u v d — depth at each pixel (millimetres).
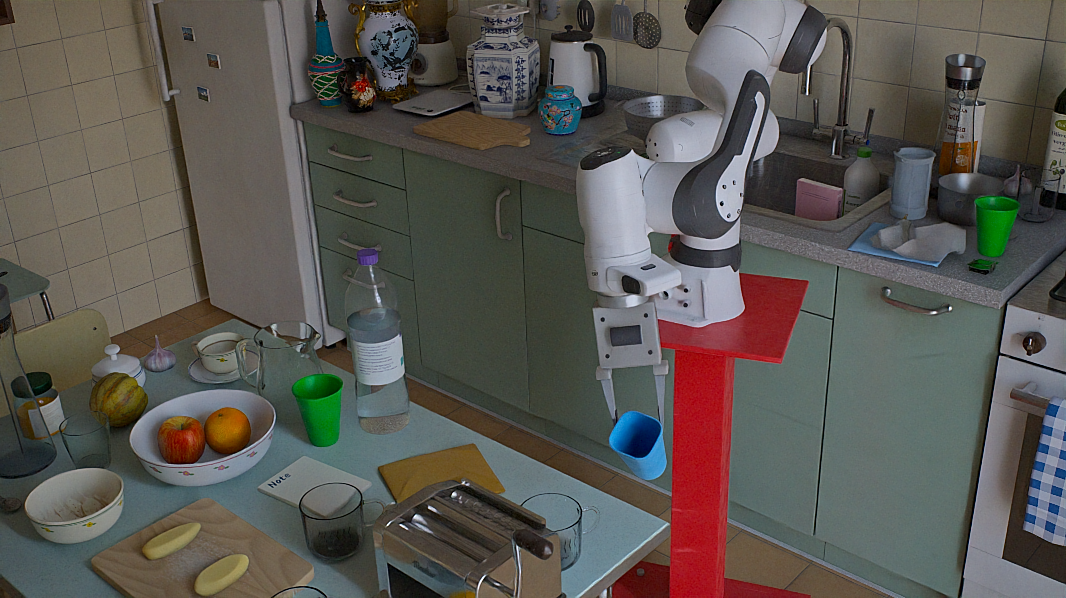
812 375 2508
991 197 2250
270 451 1882
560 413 3131
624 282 1440
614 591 2685
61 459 1883
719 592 2455
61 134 3682
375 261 1808
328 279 3678
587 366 2990
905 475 2434
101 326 2401
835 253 2312
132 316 4060
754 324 2099
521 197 2936
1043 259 2250
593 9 3315
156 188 3995
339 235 3550
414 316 3432
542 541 1292
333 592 1556
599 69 3110
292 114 3425
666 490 3045
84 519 1623
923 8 2657
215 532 1662
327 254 3632
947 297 2222
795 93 2963
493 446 1871
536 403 3185
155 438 1867
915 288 2262
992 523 2308
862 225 2410
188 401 1912
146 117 3893
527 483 1773
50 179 3695
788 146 2896
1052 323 2083
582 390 3037
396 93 3388
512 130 3060
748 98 1499
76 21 3620
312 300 3710
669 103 3023
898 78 2758
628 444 1581
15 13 3470
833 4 2805
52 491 1718
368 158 3298
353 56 3569
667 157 1962
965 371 2252
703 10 1696
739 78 1520
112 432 1954
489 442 1883
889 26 2728
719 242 2061
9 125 3548
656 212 1476
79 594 1572
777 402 2601
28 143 3608
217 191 3820
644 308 1489
